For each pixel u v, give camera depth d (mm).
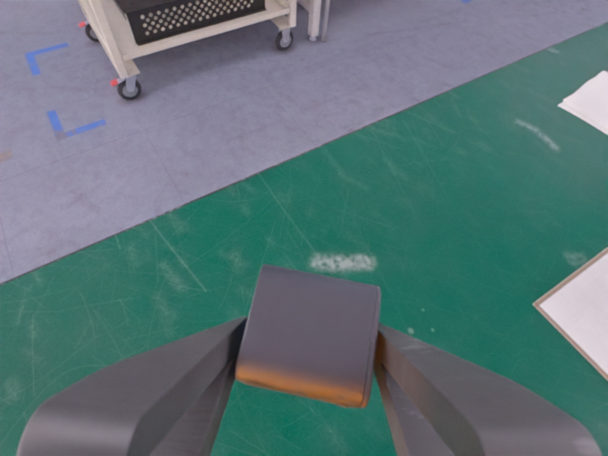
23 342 297
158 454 98
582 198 398
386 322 316
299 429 270
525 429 65
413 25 2067
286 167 407
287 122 1606
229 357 119
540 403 73
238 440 265
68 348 296
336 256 349
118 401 71
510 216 381
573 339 313
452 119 459
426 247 358
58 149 1477
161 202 1354
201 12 1591
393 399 111
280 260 345
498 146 436
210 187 1399
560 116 469
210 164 1461
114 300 319
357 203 384
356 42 1956
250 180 396
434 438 101
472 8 2191
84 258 339
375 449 265
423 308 324
